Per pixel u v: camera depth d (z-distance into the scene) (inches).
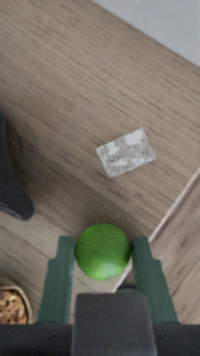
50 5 11.69
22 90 12.21
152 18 8.56
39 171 12.41
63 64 11.82
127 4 8.77
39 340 6.88
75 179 12.17
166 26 8.45
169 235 47.60
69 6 11.57
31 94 12.16
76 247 10.89
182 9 6.43
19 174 12.57
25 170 12.51
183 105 11.19
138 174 11.72
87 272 10.67
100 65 11.57
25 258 12.89
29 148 12.39
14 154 12.53
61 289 8.88
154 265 9.85
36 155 12.36
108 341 5.76
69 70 11.80
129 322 6.14
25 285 13.01
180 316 48.52
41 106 12.13
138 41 11.25
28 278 12.95
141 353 5.62
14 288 11.98
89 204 12.17
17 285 12.25
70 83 11.84
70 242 10.85
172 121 11.31
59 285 8.99
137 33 11.23
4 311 11.65
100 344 5.70
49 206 12.48
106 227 10.96
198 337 7.03
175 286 48.20
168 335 7.05
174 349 6.76
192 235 46.98
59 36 11.74
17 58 12.12
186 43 8.87
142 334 5.90
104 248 10.43
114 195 11.96
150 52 11.21
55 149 12.20
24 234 12.79
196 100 11.09
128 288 45.77
